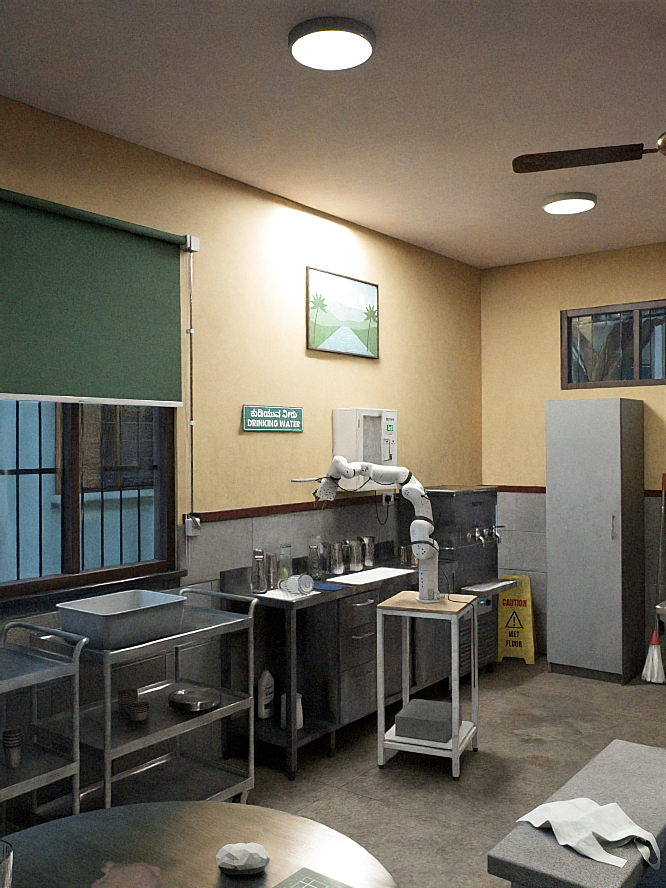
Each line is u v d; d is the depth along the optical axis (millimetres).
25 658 2914
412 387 5637
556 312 6090
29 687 3276
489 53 2880
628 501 5415
